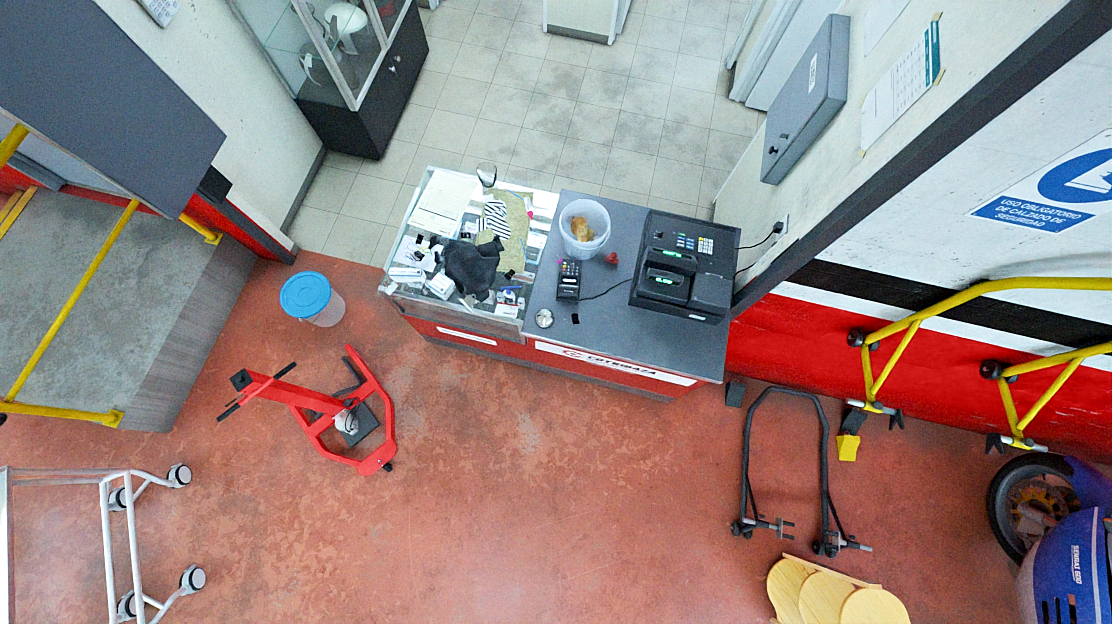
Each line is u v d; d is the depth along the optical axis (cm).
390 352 279.2
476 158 326.9
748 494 254.8
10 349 242.7
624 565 242.4
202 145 204.6
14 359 241.0
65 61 150.3
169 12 194.2
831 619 203.5
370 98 287.9
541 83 350.4
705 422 267.6
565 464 258.9
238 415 265.7
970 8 106.3
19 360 240.8
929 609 237.4
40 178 265.2
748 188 243.5
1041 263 118.2
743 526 242.1
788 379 261.2
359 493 252.6
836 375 235.1
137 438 260.8
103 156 167.3
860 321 173.1
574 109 342.5
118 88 167.1
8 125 221.7
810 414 269.8
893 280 142.2
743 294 180.8
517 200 206.3
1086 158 87.5
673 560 243.5
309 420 265.2
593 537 246.7
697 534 247.8
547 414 268.0
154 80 178.6
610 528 248.3
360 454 259.4
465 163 325.4
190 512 248.4
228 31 227.4
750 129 338.3
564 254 198.0
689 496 254.1
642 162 327.5
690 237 185.7
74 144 157.8
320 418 257.4
